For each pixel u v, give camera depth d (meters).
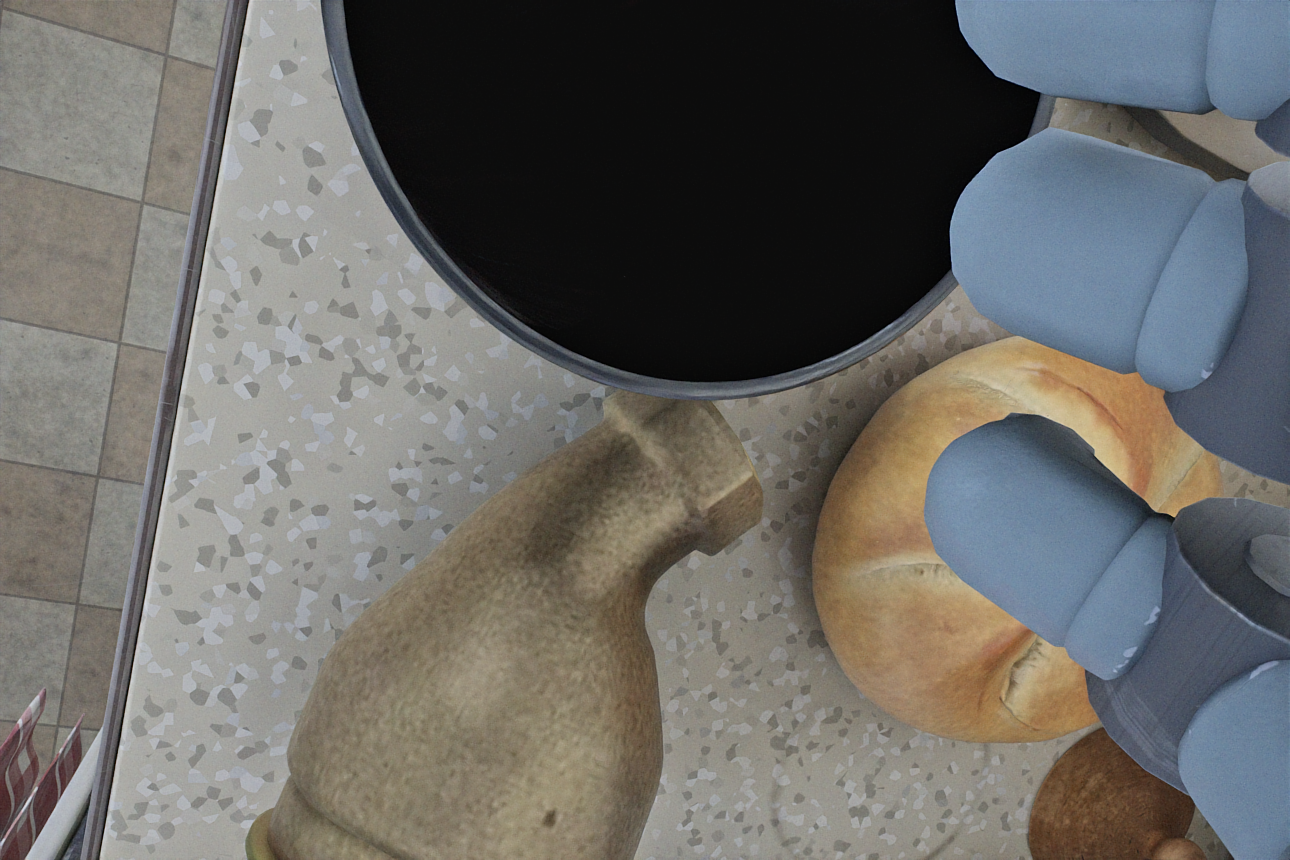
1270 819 0.061
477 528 0.184
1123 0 0.052
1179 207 0.066
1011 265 0.073
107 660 1.087
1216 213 0.064
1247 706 0.063
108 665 1.088
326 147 0.193
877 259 0.181
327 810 0.160
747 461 0.188
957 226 0.077
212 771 0.216
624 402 0.198
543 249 0.184
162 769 0.213
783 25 0.194
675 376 0.158
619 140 0.193
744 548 0.237
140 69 0.965
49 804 0.601
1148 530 0.072
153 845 0.216
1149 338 0.068
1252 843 0.062
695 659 0.240
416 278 0.203
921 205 0.180
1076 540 0.074
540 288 0.177
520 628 0.168
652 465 0.186
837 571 0.217
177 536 0.203
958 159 0.175
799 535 0.240
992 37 0.059
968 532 0.080
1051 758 0.276
